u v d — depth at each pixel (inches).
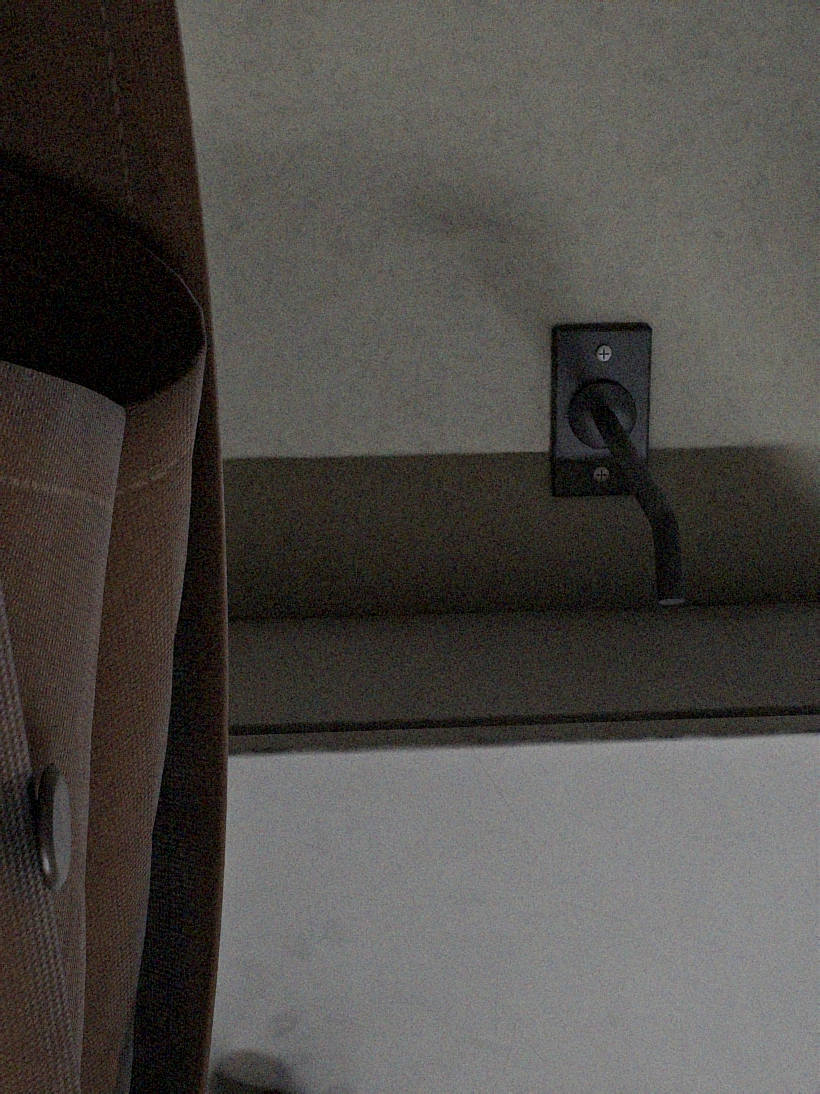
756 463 28.93
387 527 28.78
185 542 13.11
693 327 28.05
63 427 9.70
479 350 27.89
